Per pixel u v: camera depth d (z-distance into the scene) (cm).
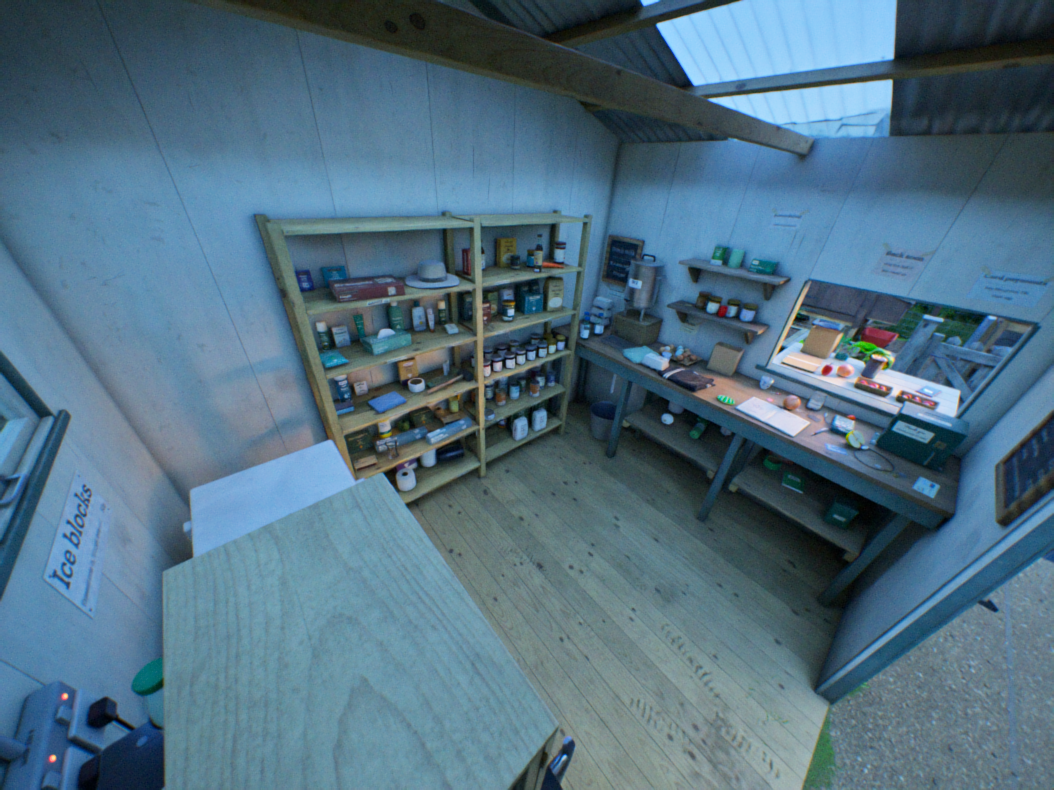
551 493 254.2
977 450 159.2
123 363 136.1
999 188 139.6
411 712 35.9
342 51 137.8
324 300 152.1
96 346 129.5
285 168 141.9
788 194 189.2
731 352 225.2
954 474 159.9
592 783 133.1
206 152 126.4
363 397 199.6
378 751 33.4
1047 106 126.7
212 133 125.3
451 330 202.2
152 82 112.5
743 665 168.6
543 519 234.6
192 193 128.5
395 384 213.4
